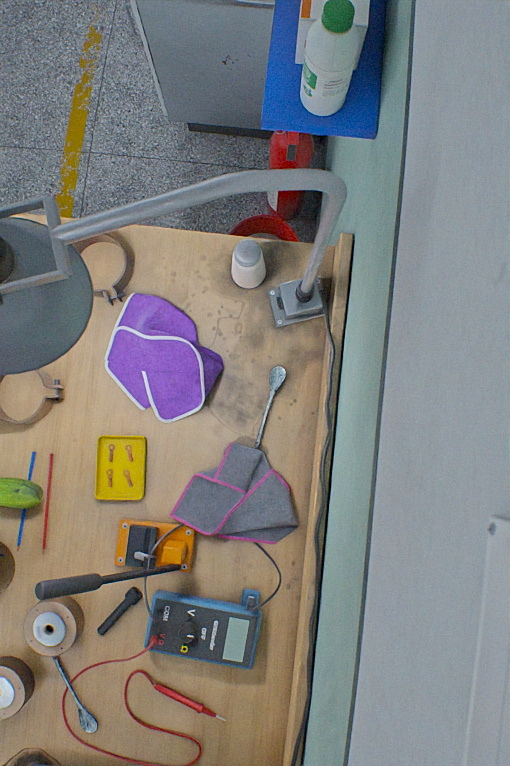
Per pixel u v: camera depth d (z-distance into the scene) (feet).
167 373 2.849
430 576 1.138
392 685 1.310
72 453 2.877
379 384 1.814
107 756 2.756
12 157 5.901
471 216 1.123
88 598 2.820
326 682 2.218
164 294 2.939
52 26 6.022
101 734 2.765
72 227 1.386
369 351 2.050
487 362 0.965
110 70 5.972
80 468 2.871
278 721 2.767
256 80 4.848
